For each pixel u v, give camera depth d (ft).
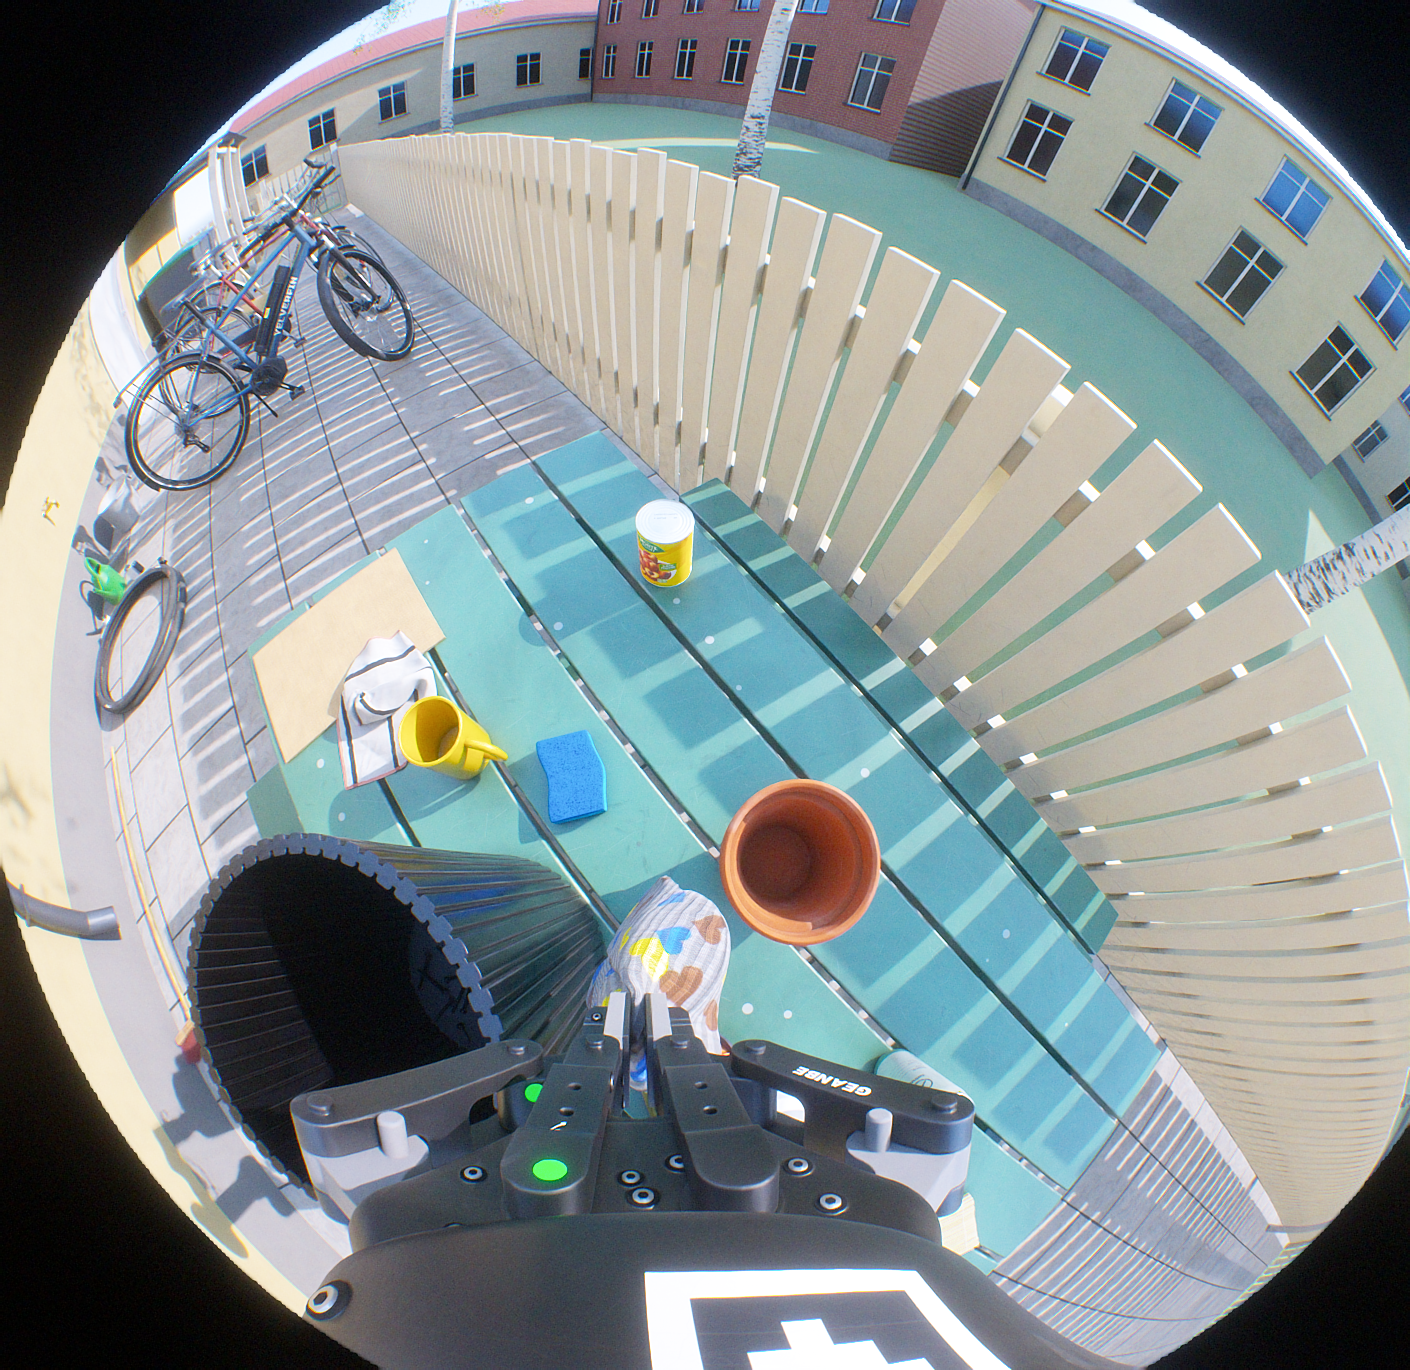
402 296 5.434
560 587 2.041
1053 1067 1.570
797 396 2.941
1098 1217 2.754
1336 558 4.757
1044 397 1.774
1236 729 1.824
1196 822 2.295
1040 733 3.091
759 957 1.616
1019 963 1.745
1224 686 1.821
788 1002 1.567
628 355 4.077
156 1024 1.581
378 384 5.447
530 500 2.197
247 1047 0.493
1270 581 1.367
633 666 1.962
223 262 6.380
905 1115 0.213
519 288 4.768
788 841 1.776
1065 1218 2.779
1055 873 2.918
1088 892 2.901
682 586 2.149
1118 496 1.784
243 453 4.574
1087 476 1.852
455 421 5.319
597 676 1.917
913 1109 0.218
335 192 9.242
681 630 2.065
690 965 0.508
